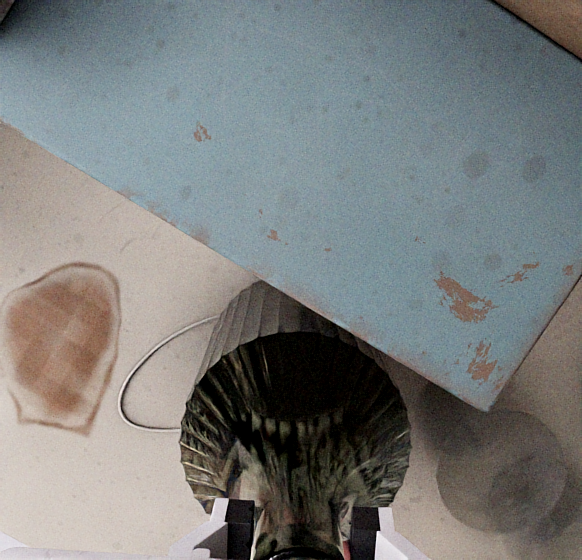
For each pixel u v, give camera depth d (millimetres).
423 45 237
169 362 565
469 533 593
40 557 238
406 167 244
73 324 559
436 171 244
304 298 251
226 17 235
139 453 578
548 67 239
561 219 247
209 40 236
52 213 544
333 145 242
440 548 595
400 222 247
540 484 586
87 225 546
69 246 549
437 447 580
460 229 247
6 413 571
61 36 235
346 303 251
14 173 539
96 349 563
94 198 543
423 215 246
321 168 243
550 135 242
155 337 561
